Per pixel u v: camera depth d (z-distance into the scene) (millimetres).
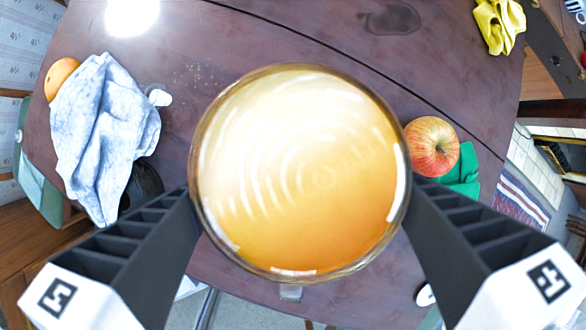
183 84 301
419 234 88
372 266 345
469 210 73
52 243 656
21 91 497
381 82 317
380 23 309
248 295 338
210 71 302
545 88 656
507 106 335
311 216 102
